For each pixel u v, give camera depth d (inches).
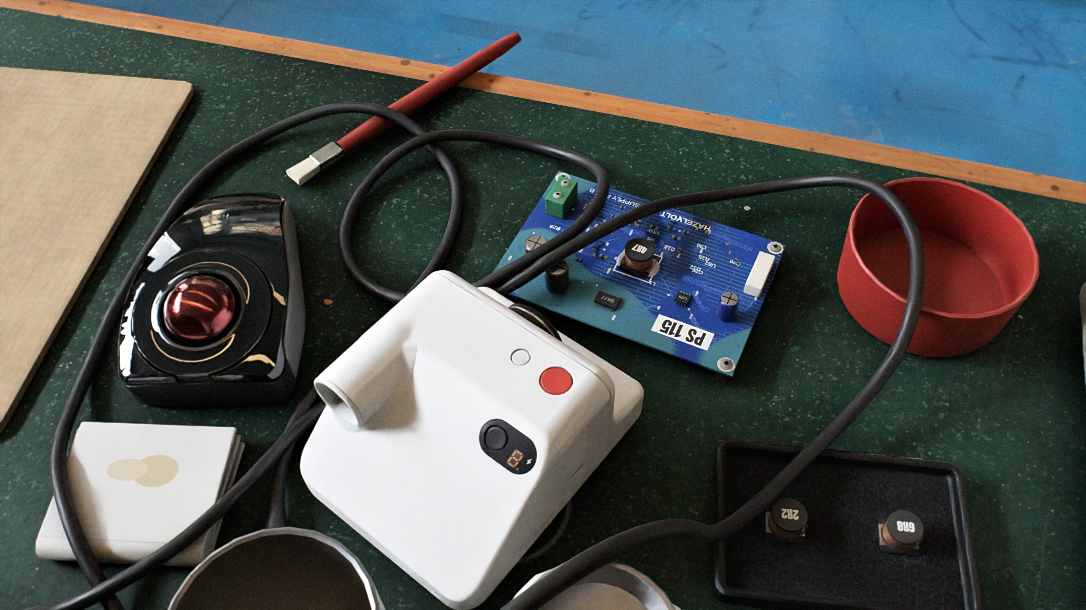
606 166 17.63
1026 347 14.92
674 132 18.18
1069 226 16.50
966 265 15.79
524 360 12.09
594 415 11.92
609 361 14.92
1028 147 61.48
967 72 66.31
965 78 65.90
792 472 12.96
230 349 13.85
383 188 17.39
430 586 11.97
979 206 15.44
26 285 15.90
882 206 15.79
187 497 13.09
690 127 18.30
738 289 15.29
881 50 67.98
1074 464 13.62
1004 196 16.98
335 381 11.86
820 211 16.83
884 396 14.42
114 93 19.01
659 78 66.42
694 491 13.50
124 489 13.18
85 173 17.58
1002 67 66.60
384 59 19.76
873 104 64.34
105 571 12.91
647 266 15.42
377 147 18.08
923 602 12.25
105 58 20.00
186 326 13.68
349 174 17.64
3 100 18.97
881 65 66.92
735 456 13.64
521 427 11.55
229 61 19.83
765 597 12.14
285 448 13.63
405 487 12.16
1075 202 16.86
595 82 66.27
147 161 17.74
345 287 15.96
